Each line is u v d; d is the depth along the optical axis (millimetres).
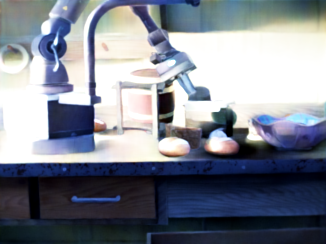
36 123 2022
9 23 2671
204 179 1934
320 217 2712
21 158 1973
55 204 1940
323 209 1932
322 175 1922
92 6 2653
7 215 1948
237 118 2537
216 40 2652
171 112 2434
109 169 1891
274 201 1934
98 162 1890
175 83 2675
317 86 2657
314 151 1998
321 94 2660
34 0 2658
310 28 2633
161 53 2019
